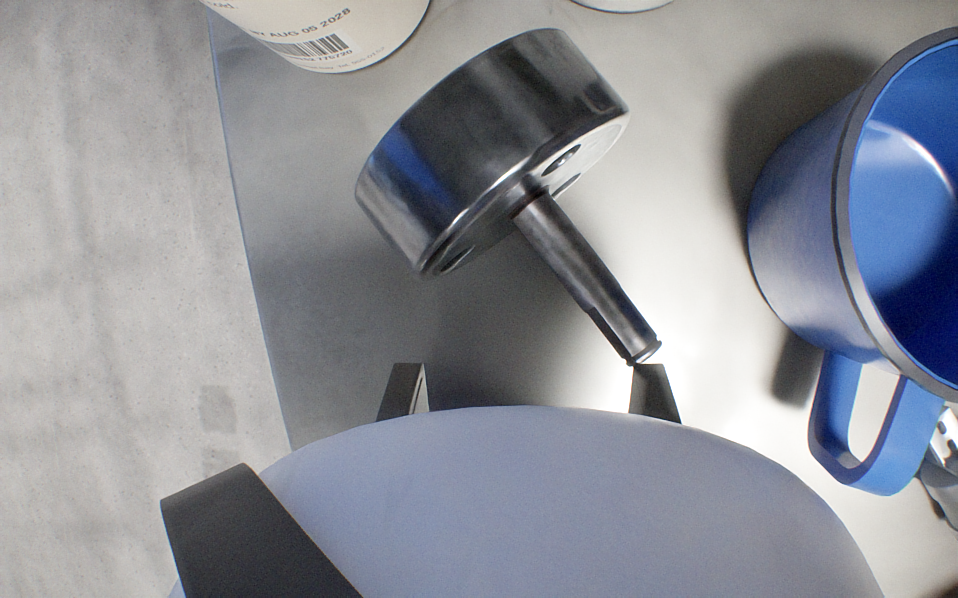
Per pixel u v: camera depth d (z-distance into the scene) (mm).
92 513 1283
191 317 1199
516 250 210
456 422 54
